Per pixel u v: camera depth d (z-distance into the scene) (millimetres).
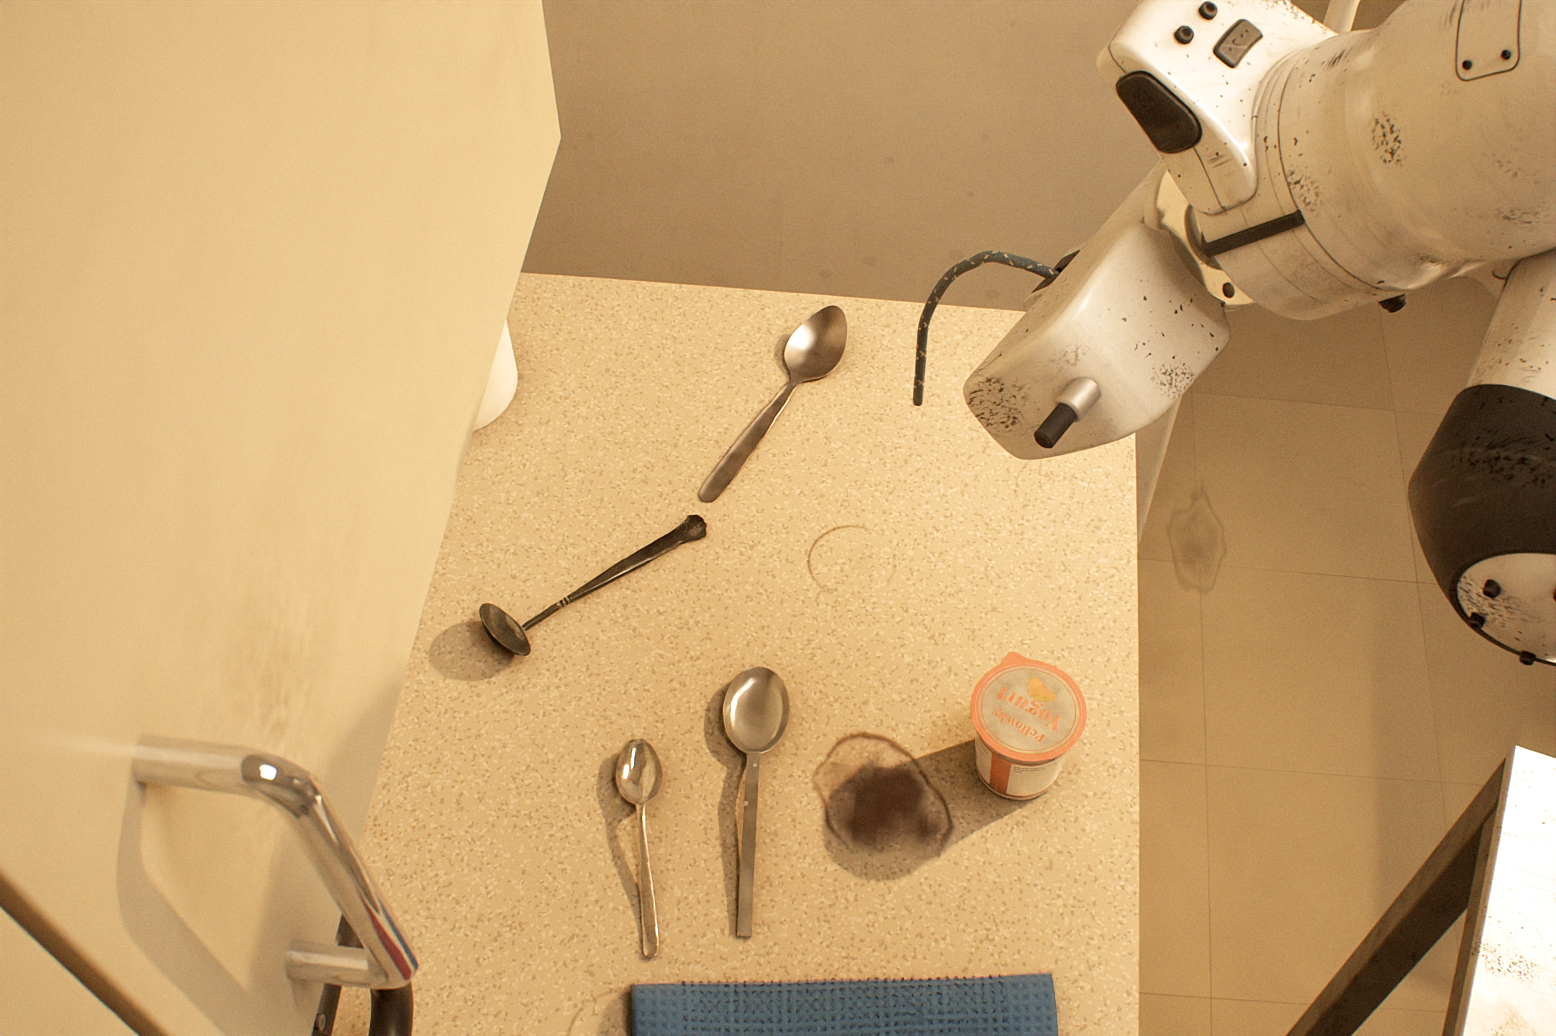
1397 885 1919
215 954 342
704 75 1291
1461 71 432
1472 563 454
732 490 1125
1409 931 1157
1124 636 1060
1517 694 2077
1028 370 564
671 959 927
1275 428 2333
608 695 1029
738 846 970
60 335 258
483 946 929
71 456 265
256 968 367
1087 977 924
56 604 264
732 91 1302
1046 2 1202
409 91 427
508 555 1090
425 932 933
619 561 1083
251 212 332
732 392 1176
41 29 240
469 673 1036
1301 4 2184
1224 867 1933
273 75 335
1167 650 2111
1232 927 1887
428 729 1012
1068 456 1147
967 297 1472
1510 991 895
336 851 321
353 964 386
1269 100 509
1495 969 903
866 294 1482
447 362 489
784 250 1446
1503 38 420
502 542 1096
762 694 1029
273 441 357
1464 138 437
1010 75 1262
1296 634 2128
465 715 1018
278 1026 383
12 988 254
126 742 294
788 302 1228
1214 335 573
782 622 1063
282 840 380
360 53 386
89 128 260
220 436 328
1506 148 428
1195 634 2126
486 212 516
